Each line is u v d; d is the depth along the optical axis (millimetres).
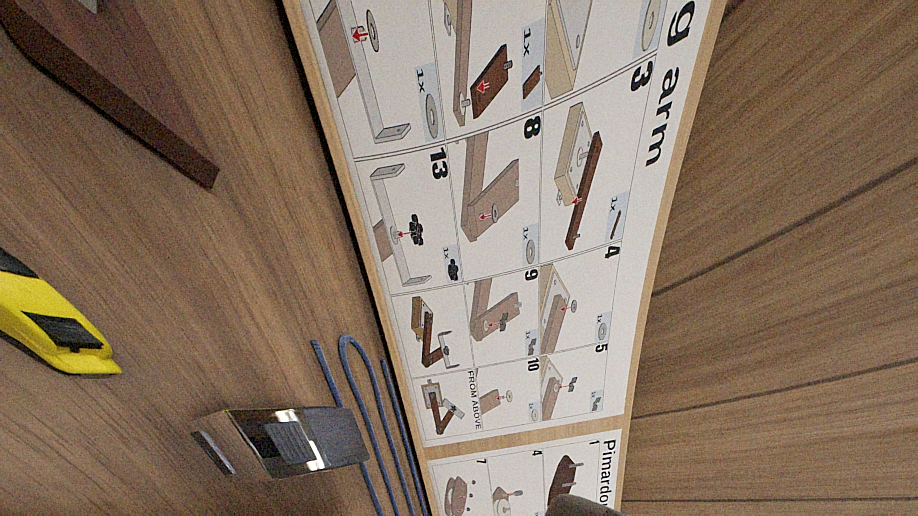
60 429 132
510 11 218
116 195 149
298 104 221
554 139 234
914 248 242
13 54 139
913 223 239
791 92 241
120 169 151
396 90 226
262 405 186
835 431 285
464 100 227
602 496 364
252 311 183
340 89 226
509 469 344
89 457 136
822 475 300
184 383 157
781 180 250
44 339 115
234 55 194
